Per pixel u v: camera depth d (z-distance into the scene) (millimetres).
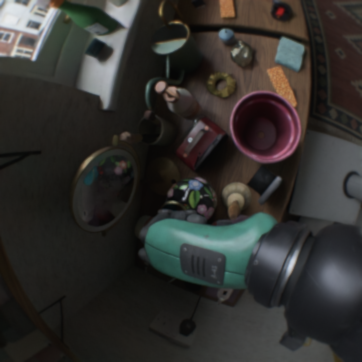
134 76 388
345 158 560
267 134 358
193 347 343
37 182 239
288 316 57
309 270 57
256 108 315
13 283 93
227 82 366
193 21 362
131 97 409
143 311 460
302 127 325
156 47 316
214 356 308
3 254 87
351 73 541
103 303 449
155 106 484
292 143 265
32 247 242
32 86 173
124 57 287
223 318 464
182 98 327
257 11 272
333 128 758
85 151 330
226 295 439
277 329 384
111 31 268
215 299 509
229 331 405
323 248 57
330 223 635
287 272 69
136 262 632
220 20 330
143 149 541
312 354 204
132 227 608
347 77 578
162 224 154
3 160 167
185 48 309
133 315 435
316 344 241
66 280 338
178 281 561
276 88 322
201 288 525
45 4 108
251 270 87
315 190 668
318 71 701
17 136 181
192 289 522
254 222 107
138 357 285
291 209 739
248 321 444
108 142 388
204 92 413
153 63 435
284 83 309
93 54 267
